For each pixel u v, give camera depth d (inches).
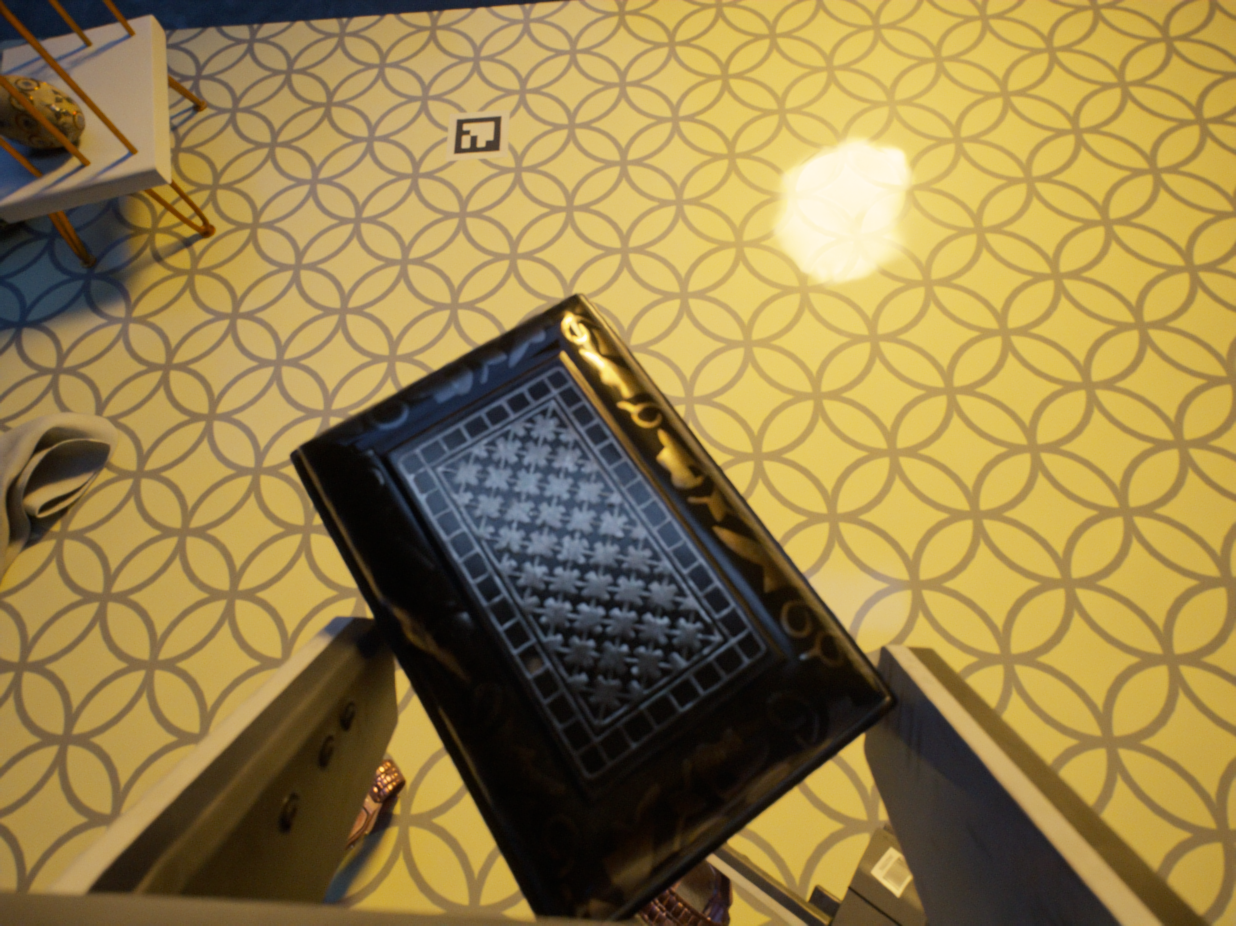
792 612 3.48
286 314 21.27
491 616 3.38
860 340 19.29
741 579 3.50
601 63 24.11
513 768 3.21
